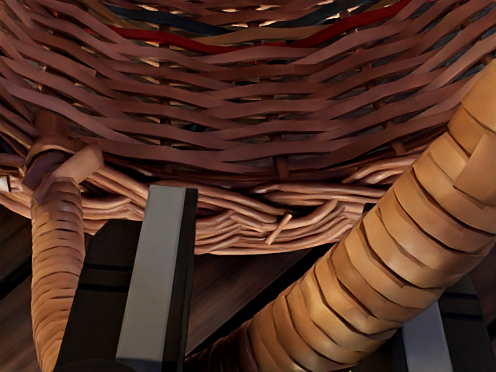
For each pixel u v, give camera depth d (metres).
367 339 0.106
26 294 0.692
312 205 0.257
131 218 0.250
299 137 0.702
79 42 0.270
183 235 0.121
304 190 0.251
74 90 0.252
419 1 0.284
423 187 0.097
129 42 0.283
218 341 0.127
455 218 0.095
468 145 0.093
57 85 0.249
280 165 0.259
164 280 0.113
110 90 0.264
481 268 0.716
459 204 0.094
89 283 0.118
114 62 0.273
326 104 0.275
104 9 0.285
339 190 0.251
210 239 0.258
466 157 0.093
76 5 0.280
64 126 0.241
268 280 0.704
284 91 0.277
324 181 0.256
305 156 0.703
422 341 0.107
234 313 0.704
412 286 0.100
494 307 0.718
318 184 0.251
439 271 0.099
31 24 0.263
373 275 0.101
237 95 0.277
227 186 0.253
